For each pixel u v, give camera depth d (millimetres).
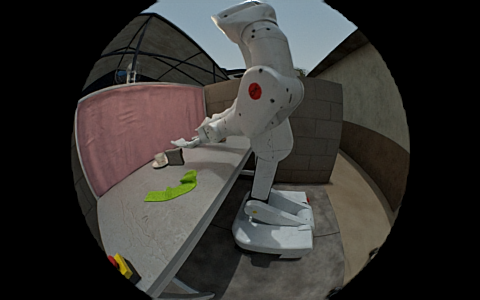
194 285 258
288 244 392
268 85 130
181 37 843
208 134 432
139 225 172
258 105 162
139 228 162
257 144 371
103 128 229
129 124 457
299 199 696
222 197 408
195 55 1452
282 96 132
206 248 646
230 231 837
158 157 548
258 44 113
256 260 534
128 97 389
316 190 1165
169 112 833
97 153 192
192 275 354
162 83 636
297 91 162
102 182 212
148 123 623
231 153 696
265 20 81
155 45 733
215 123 382
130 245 85
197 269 425
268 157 377
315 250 463
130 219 174
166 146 843
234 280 362
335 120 910
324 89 826
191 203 309
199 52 1407
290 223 498
